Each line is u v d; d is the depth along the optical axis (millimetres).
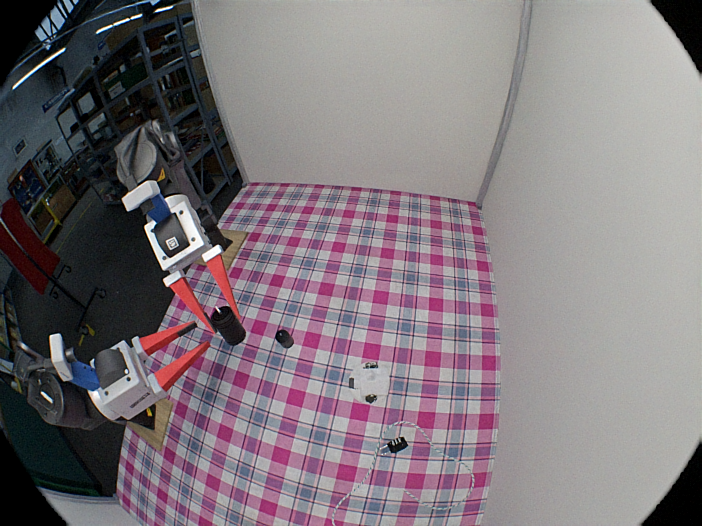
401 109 668
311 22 474
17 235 620
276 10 440
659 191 118
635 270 167
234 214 904
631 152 158
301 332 614
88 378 136
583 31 156
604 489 77
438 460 404
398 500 352
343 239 796
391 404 497
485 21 376
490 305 628
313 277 714
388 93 634
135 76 1143
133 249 1955
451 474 378
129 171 175
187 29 1126
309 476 396
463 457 400
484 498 321
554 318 349
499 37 400
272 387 527
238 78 636
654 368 100
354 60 564
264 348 588
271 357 574
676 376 61
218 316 298
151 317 1492
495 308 621
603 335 212
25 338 1081
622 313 182
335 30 492
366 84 622
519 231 542
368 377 441
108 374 155
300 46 541
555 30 234
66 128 2781
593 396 192
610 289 214
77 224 2493
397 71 571
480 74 511
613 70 136
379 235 799
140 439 389
